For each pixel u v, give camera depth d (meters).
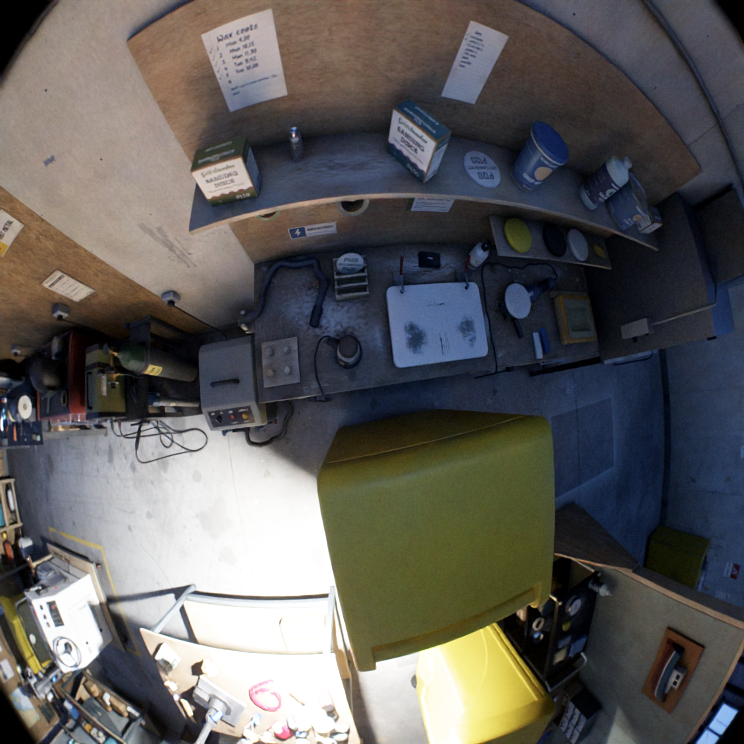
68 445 1.572
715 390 1.579
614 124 0.439
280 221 0.904
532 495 0.788
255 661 1.059
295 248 1.108
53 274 0.500
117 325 1.221
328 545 0.708
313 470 1.962
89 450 1.639
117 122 0.271
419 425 1.327
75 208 0.372
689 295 0.669
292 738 1.010
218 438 1.882
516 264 1.316
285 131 0.539
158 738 1.046
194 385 1.758
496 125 0.576
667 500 2.369
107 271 0.740
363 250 1.214
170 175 0.527
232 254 1.045
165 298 1.129
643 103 0.308
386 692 1.860
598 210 0.699
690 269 0.633
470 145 0.636
